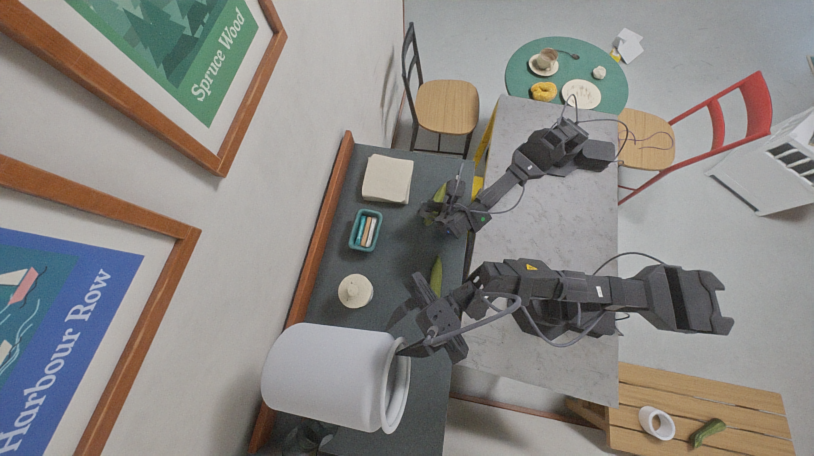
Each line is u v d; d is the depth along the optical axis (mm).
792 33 2368
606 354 777
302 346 422
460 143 2041
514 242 886
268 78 466
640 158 1468
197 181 385
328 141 818
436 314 328
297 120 623
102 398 299
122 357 312
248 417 631
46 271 238
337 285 807
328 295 798
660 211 1852
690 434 1073
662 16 2453
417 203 891
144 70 286
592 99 1235
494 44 2364
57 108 235
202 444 491
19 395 235
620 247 1773
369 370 373
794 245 1769
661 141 1501
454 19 2467
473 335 796
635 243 1781
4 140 210
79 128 251
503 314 258
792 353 1567
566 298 387
